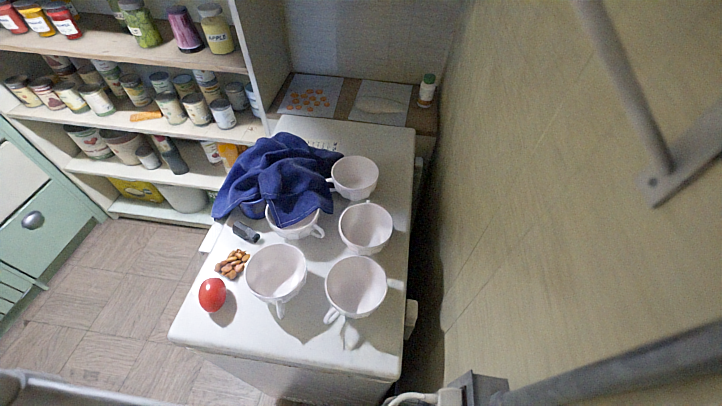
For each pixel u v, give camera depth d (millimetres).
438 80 1208
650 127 148
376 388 666
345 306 612
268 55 1041
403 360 1272
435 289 797
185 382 1344
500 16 537
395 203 796
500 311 377
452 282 631
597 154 237
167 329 1480
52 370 1362
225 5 1107
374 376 561
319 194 736
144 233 1814
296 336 587
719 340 120
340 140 946
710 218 149
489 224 456
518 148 387
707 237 149
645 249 183
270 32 1033
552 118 312
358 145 934
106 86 1347
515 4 468
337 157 860
